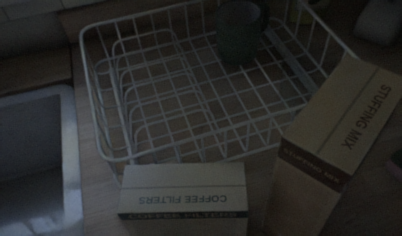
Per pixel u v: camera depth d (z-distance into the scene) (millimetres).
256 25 586
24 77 704
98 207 510
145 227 395
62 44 784
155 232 408
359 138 286
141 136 588
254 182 518
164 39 755
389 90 317
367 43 701
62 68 714
